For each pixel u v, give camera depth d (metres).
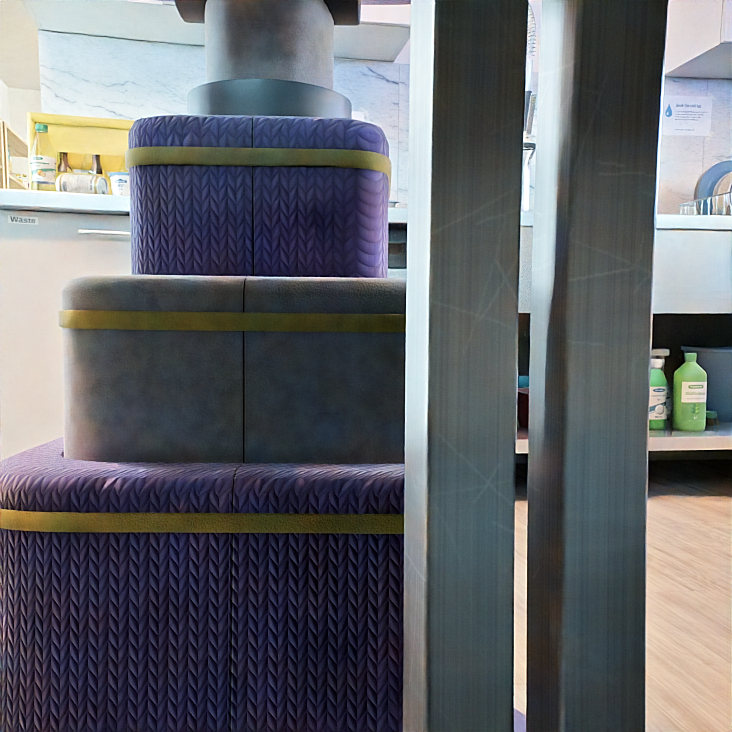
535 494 0.368
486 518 0.335
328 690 0.489
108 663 0.490
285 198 0.549
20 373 2.092
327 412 0.518
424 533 0.332
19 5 5.230
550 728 0.357
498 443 0.334
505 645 0.339
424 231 0.331
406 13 2.536
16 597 0.494
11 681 0.498
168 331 0.517
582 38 0.331
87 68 2.686
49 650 0.491
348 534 0.483
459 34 0.321
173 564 0.486
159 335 0.517
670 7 3.032
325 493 0.482
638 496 0.347
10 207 2.037
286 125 0.548
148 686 0.490
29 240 2.079
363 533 0.483
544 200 0.359
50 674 0.492
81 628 0.489
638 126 0.338
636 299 0.342
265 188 0.549
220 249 0.552
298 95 0.581
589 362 0.340
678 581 1.714
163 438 0.521
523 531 2.082
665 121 3.093
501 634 0.339
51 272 2.092
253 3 0.586
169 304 0.516
